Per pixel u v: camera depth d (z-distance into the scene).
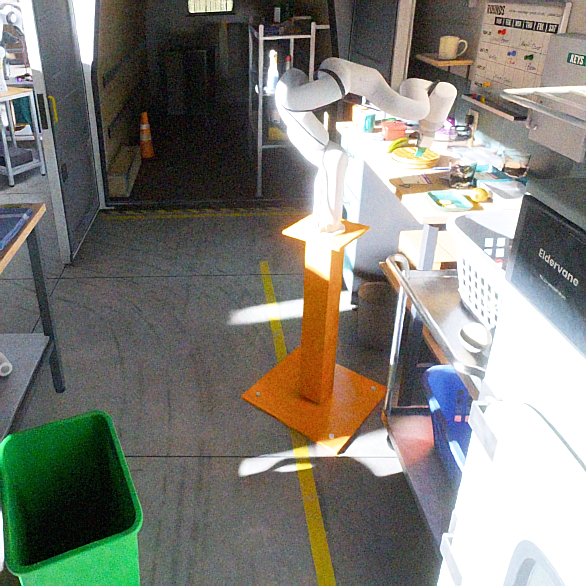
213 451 1.947
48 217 4.033
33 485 1.485
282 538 1.631
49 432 1.444
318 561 1.562
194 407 2.153
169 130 6.260
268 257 3.284
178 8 7.085
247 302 2.836
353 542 1.609
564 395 0.656
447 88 1.551
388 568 1.534
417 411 1.873
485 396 0.827
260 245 3.437
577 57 1.584
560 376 0.663
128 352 2.498
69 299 2.951
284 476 1.834
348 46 3.659
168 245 3.502
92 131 3.958
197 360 2.420
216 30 7.184
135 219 3.919
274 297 2.867
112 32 4.626
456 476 1.626
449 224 1.457
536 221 0.693
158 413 2.133
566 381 0.652
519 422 0.685
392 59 2.739
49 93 2.912
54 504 1.533
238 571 1.547
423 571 1.521
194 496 1.780
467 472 0.920
